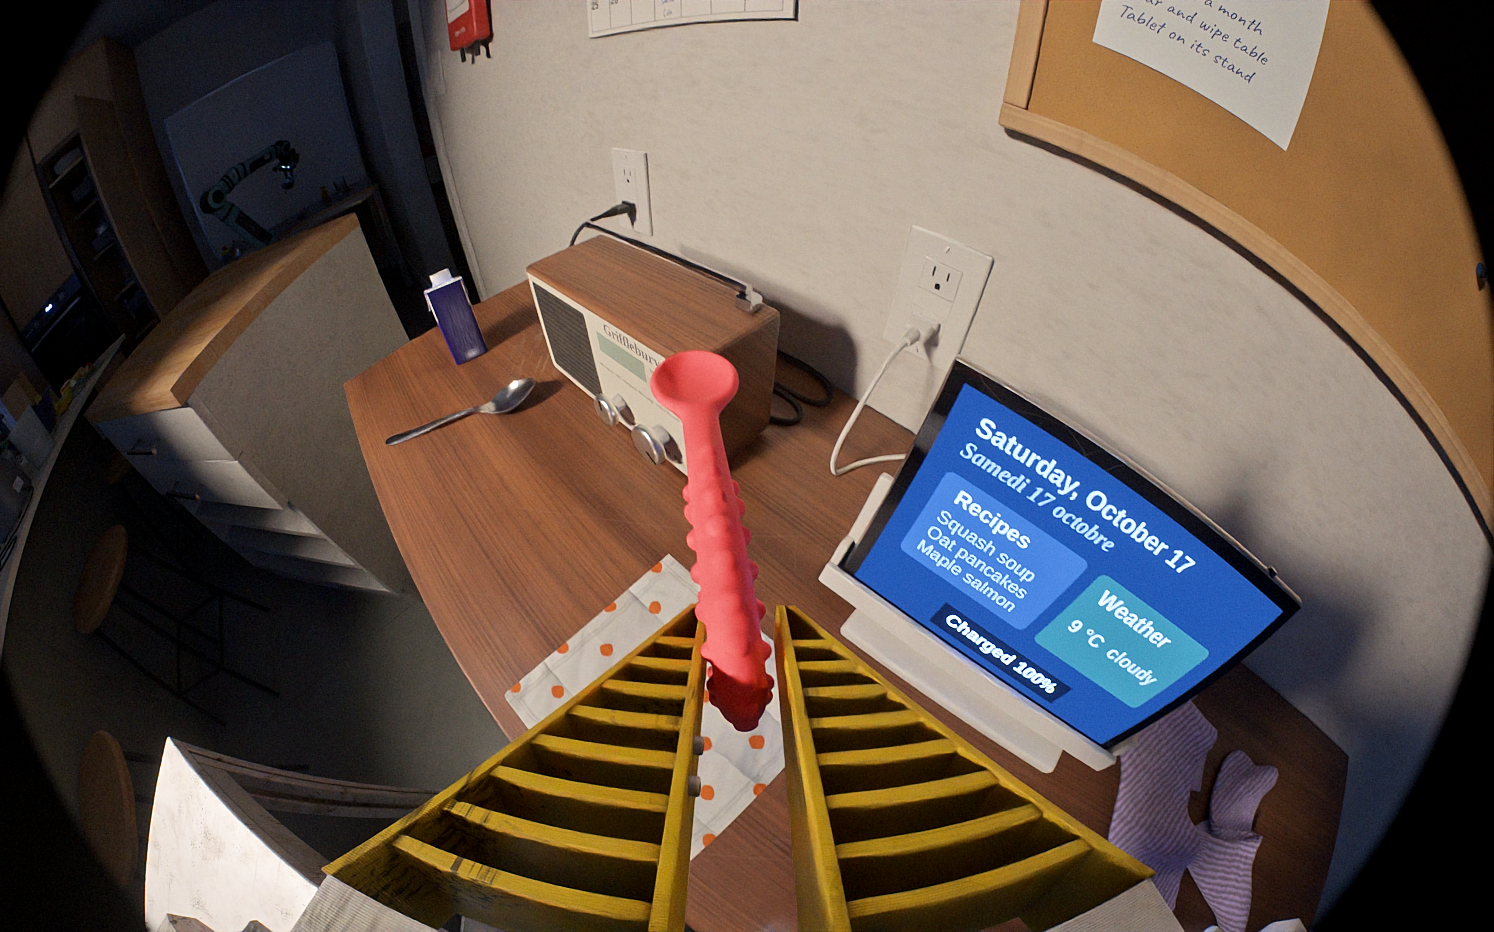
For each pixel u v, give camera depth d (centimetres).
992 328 31.1
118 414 32.2
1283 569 17.0
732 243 45.8
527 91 53.2
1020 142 21.4
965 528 22.4
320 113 155.0
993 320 30.7
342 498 77.7
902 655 26.8
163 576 71.2
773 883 17.5
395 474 37.6
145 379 35.0
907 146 27.2
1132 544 15.9
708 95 35.5
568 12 37.9
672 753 5.5
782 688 8.3
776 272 44.1
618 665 7.6
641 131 44.1
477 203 93.2
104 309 69.9
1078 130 17.2
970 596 23.3
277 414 58.5
